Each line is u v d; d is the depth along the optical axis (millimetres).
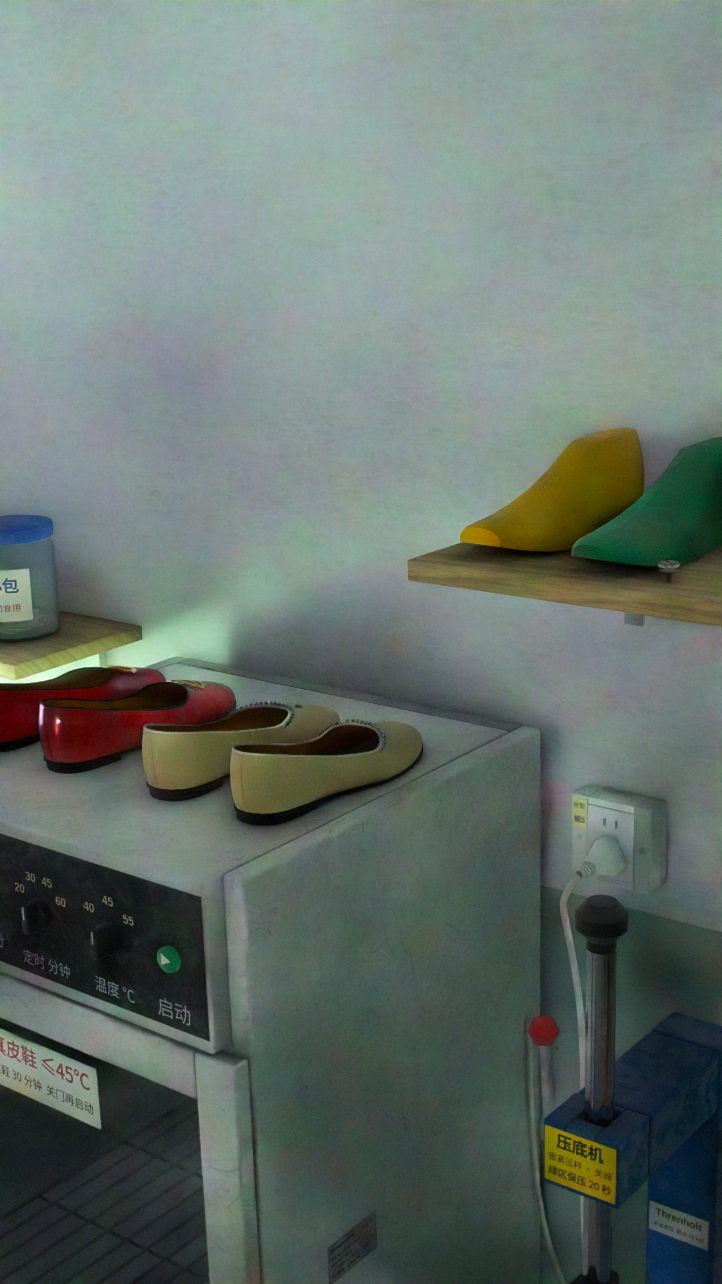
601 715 1619
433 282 1623
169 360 1863
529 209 1539
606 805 1596
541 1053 1379
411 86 1587
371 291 1671
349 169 1653
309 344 1735
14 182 1950
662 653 1561
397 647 1756
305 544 1802
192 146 1771
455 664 1714
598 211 1497
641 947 1651
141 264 1855
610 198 1486
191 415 1861
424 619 1725
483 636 1684
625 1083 1408
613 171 1478
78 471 1996
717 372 1462
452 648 1712
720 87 1400
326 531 1779
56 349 1971
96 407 1952
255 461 1818
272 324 1759
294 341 1746
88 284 1914
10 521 1946
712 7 1388
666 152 1443
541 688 1655
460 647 1705
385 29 1590
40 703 1536
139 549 1962
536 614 1638
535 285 1554
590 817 1610
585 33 1464
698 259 1448
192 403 1856
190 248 1805
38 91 1892
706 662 1535
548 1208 1804
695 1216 1512
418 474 1687
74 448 1991
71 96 1862
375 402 1700
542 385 1574
